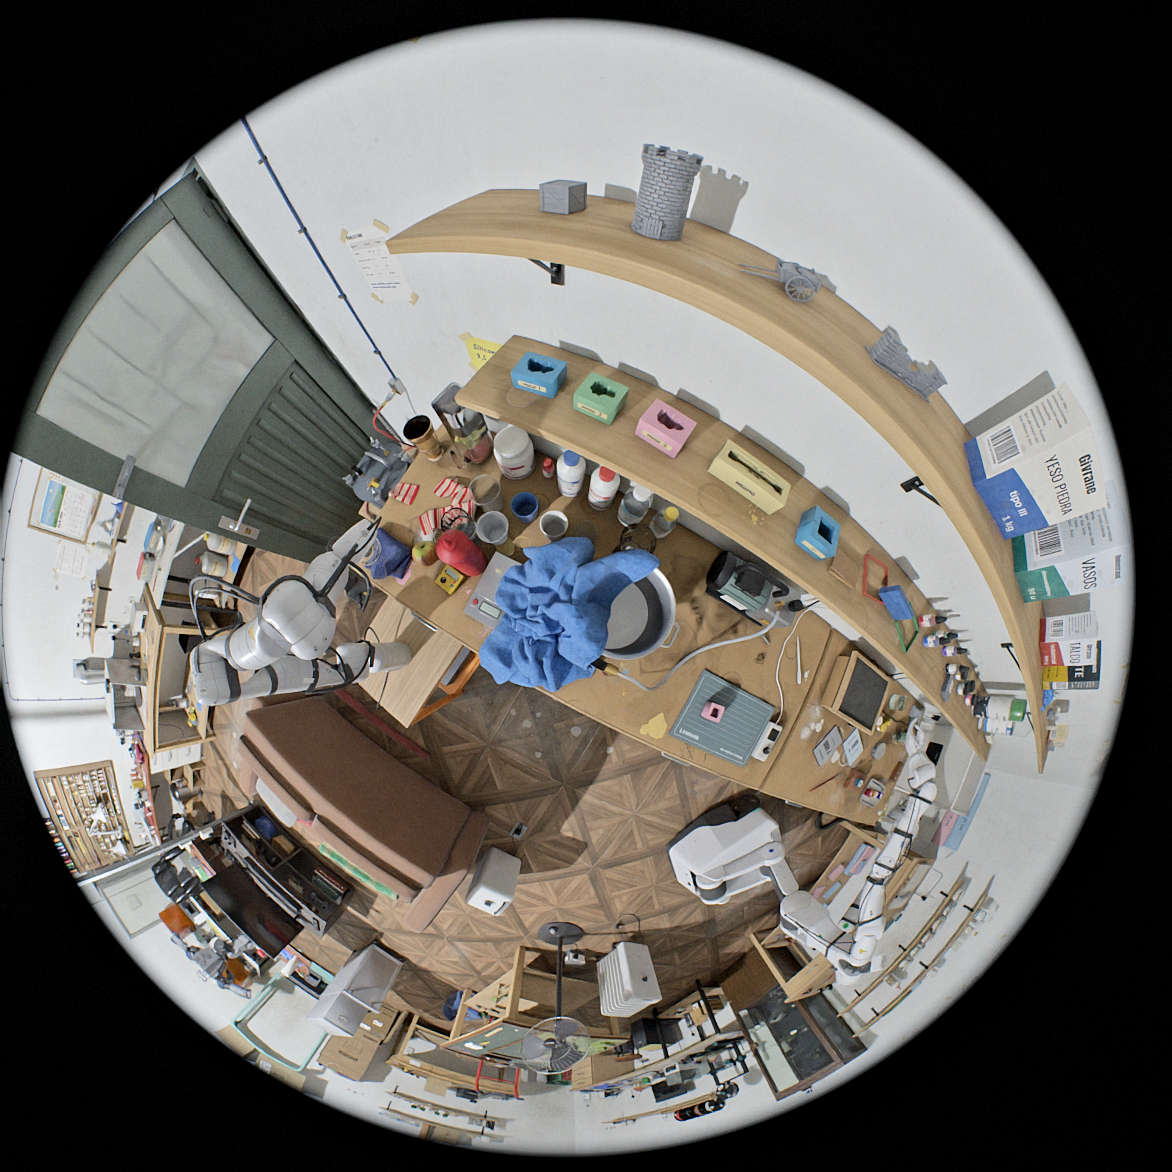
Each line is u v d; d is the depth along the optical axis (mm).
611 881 1474
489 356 576
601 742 1614
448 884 948
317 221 208
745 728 798
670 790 1567
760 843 1156
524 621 771
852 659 729
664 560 869
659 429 405
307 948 1167
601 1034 597
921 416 133
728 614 848
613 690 823
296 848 1388
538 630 750
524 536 879
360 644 747
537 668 764
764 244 155
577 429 448
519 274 338
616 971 1078
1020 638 105
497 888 1155
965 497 124
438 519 881
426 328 540
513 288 371
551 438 456
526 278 343
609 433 447
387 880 785
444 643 1031
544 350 473
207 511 596
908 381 134
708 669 828
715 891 1041
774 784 772
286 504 961
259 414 660
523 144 111
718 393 406
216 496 622
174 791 1072
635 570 677
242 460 673
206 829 863
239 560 1587
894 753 760
